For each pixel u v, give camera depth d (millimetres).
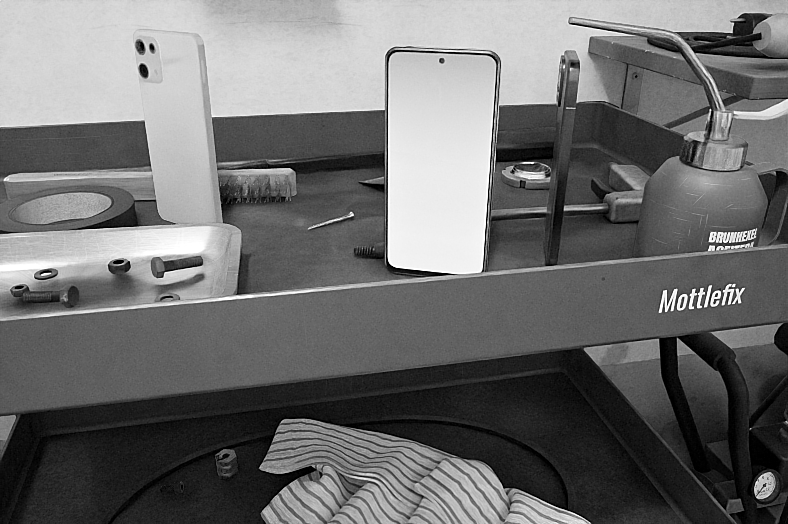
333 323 368
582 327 407
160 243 504
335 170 732
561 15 817
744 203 441
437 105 438
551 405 896
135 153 719
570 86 443
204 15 731
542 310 395
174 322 347
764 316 436
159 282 469
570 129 455
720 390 1147
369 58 789
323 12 757
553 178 495
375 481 724
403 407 890
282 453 789
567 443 826
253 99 780
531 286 386
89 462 788
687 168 458
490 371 947
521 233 573
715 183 442
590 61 850
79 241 495
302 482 734
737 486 823
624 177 646
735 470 801
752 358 1132
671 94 894
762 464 845
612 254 534
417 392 921
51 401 351
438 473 736
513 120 798
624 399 821
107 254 498
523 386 935
